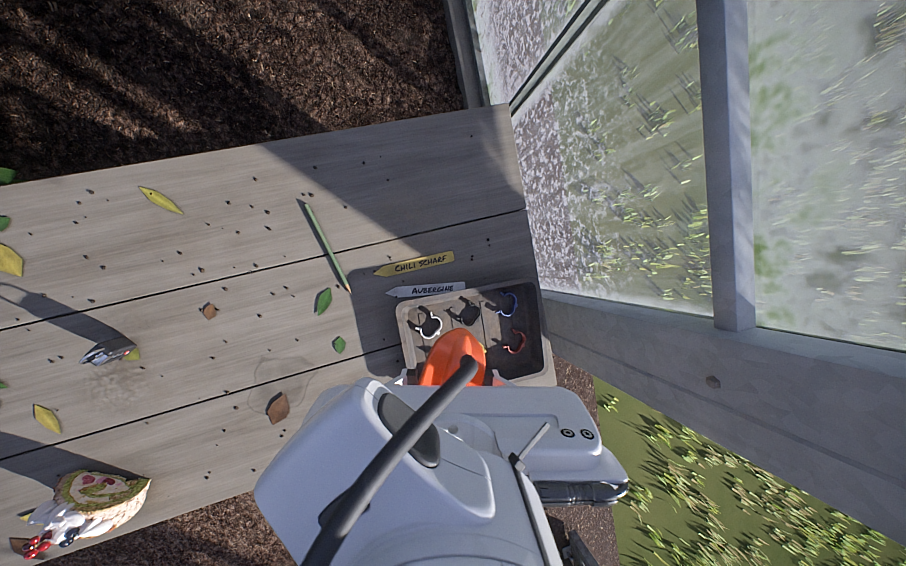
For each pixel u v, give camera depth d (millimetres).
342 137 436
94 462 432
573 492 154
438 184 474
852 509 317
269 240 436
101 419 426
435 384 258
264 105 987
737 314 401
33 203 375
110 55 883
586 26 587
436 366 256
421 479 97
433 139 462
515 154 492
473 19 1020
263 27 964
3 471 410
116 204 393
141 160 945
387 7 1018
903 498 279
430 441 112
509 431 180
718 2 334
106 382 420
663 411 538
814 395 323
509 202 502
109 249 398
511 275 523
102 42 871
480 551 88
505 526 99
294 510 107
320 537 72
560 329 823
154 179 397
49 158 898
